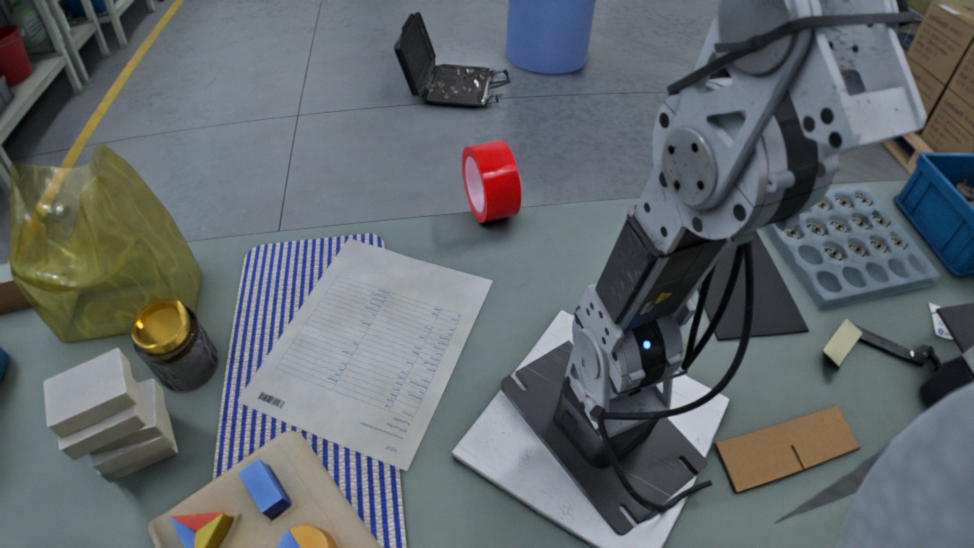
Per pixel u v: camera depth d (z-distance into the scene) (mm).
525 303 688
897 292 710
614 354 419
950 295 707
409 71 2352
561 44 2610
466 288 701
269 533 465
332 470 528
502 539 489
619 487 505
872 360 628
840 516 490
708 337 409
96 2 2829
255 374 600
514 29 2657
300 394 585
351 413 572
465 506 511
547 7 2465
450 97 2514
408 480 528
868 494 146
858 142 179
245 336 636
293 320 655
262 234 762
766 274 727
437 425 571
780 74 193
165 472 515
